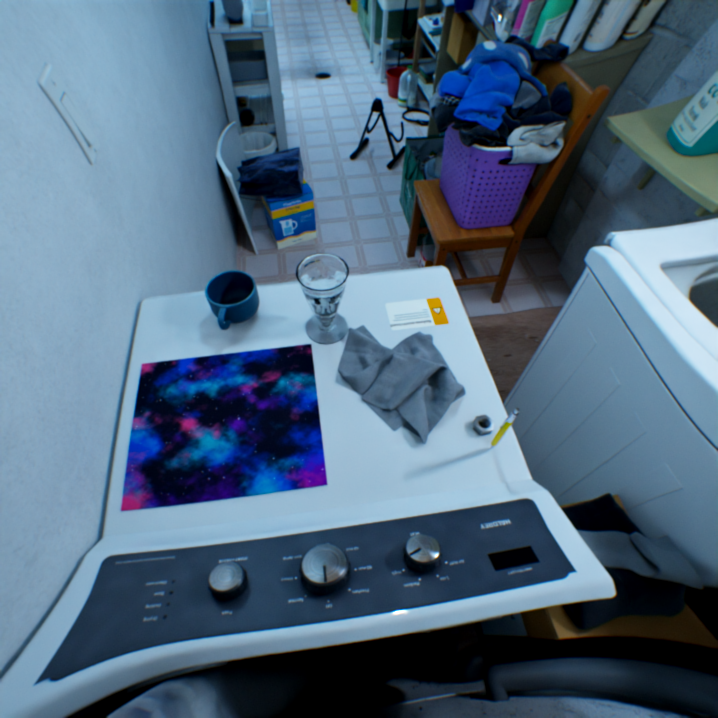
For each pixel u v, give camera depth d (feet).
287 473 2.189
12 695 1.466
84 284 2.235
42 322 1.825
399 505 2.042
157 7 4.407
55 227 2.003
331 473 2.195
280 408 2.411
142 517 2.070
